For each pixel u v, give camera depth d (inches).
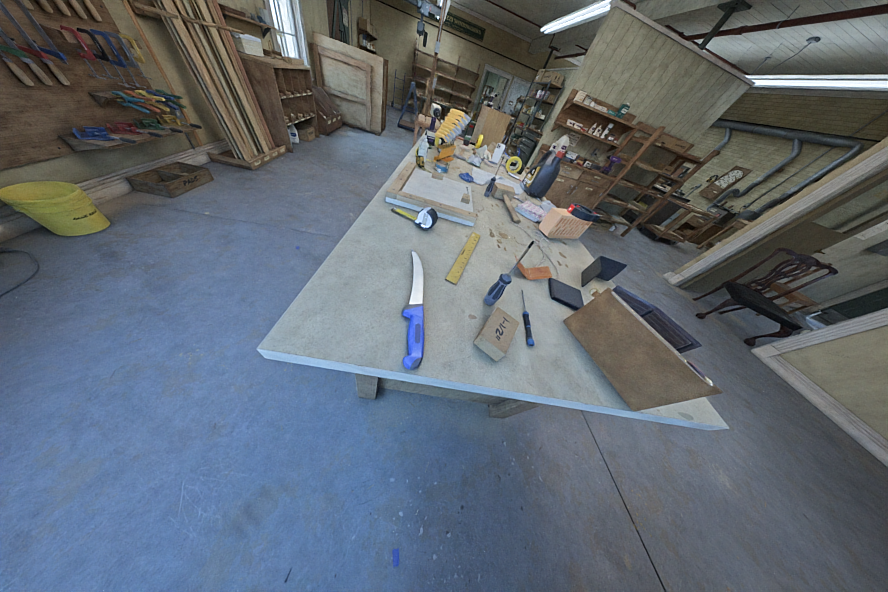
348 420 36.26
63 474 25.30
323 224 72.67
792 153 163.21
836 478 54.72
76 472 25.63
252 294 47.79
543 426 44.27
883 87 99.04
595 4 114.97
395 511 30.29
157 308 40.63
